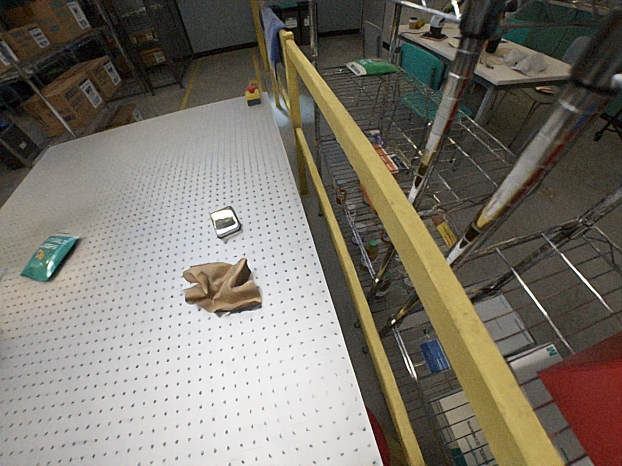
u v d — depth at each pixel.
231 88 3.095
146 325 0.518
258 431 0.385
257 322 0.514
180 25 3.647
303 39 4.101
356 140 0.431
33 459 0.353
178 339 0.496
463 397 0.657
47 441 0.372
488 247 0.361
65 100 1.302
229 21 3.974
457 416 0.628
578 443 0.339
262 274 0.588
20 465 0.346
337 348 0.469
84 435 0.380
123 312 0.540
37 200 0.851
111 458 0.359
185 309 0.540
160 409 0.410
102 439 0.377
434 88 1.283
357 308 0.696
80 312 0.543
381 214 0.376
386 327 0.657
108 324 0.521
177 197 0.785
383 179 0.363
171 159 0.931
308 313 0.520
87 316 0.535
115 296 0.568
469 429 0.604
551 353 0.436
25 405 0.410
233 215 0.672
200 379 0.450
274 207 0.724
